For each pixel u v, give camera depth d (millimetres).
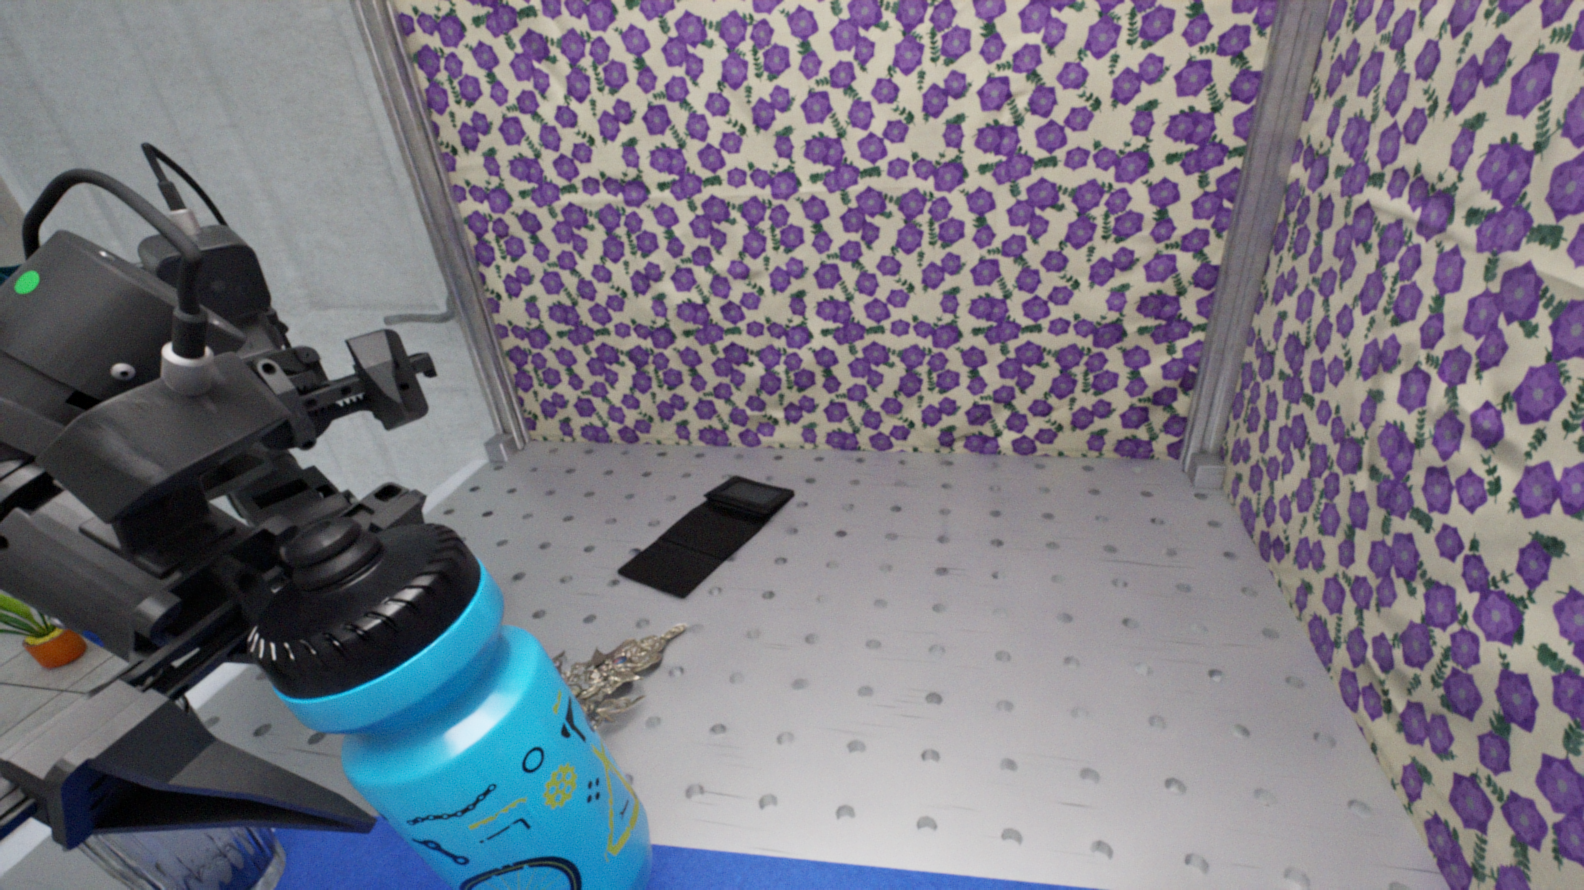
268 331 460
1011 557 658
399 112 739
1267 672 518
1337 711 484
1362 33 495
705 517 749
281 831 464
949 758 476
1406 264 437
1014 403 789
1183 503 711
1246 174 623
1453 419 391
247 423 214
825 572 660
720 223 753
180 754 214
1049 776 458
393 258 1207
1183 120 622
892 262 737
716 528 731
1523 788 335
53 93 1193
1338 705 488
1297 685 514
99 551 233
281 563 282
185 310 189
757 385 844
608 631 613
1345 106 515
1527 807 332
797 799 459
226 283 399
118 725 201
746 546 706
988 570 644
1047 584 621
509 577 693
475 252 830
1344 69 518
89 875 452
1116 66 612
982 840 425
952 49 630
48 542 229
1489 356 366
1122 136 637
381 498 329
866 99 664
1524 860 333
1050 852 415
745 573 668
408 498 300
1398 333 443
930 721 504
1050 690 519
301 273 1277
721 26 658
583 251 802
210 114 1143
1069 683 523
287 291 1292
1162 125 627
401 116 741
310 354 426
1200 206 653
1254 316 663
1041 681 527
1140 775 454
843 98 668
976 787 456
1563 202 324
